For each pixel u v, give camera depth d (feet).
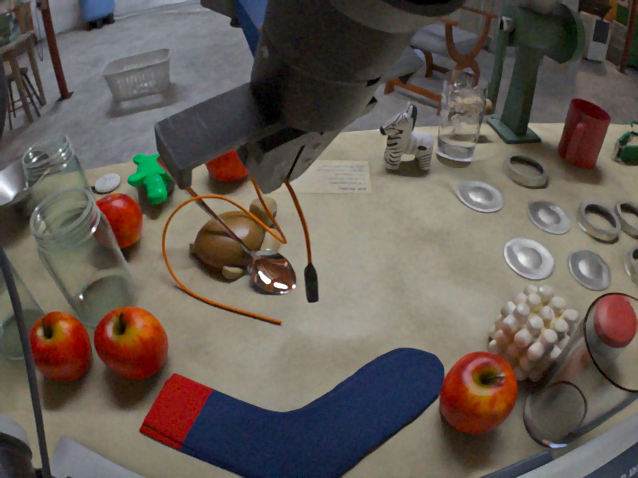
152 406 1.024
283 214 1.658
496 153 1.987
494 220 1.606
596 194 1.736
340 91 0.509
